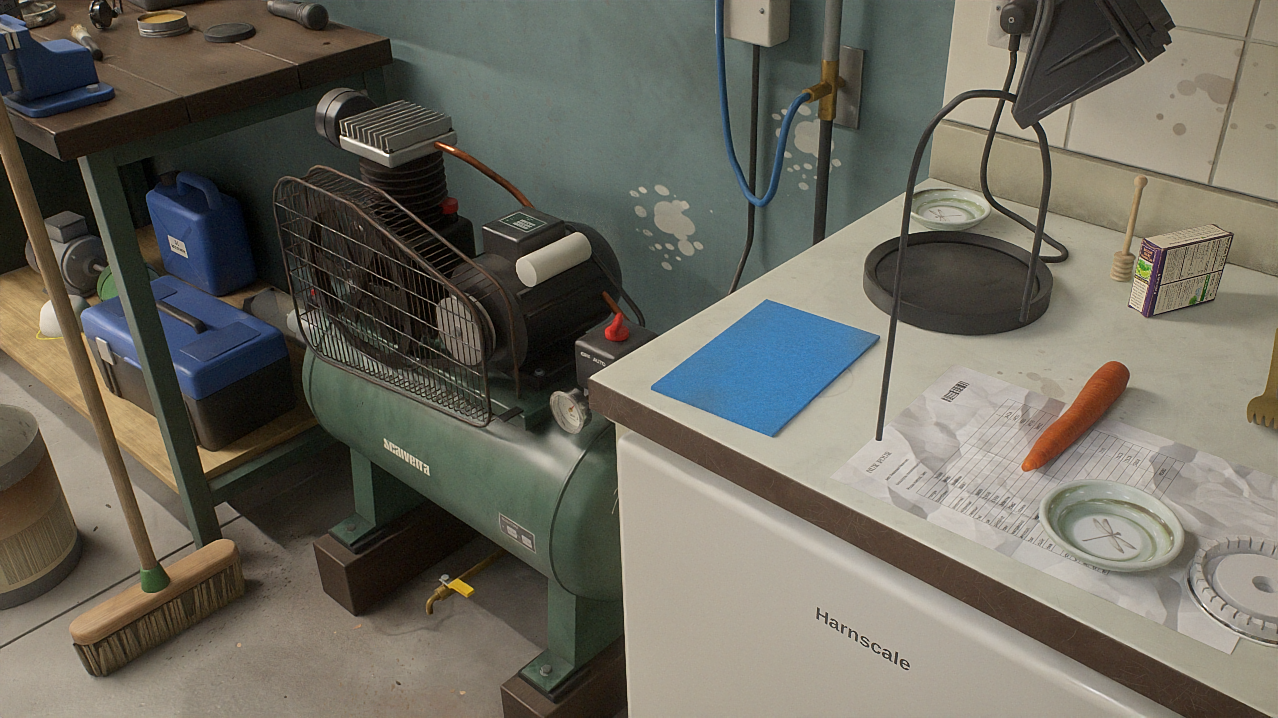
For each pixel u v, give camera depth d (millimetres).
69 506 2316
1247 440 920
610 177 1799
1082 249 1211
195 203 2606
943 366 1023
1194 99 1145
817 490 880
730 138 1518
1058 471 890
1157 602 768
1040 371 1013
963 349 1047
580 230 1654
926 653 871
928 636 862
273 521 2262
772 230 1613
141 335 1863
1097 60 694
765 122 1541
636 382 1012
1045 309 1094
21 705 1879
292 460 2193
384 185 1671
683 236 1739
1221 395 975
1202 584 762
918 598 858
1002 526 837
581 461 1539
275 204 1743
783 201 1577
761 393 985
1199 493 864
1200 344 1045
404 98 2094
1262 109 1106
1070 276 1161
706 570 1022
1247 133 1124
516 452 1596
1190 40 1125
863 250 1220
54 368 2415
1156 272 1061
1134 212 1114
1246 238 1154
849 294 1139
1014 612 791
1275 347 1032
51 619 2050
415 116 1677
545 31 1763
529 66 1822
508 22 1812
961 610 842
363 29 2092
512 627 2004
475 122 1978
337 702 1870
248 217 2741
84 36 1969
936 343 1057
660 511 1033
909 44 1345
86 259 2626
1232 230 1160
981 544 821
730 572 999
